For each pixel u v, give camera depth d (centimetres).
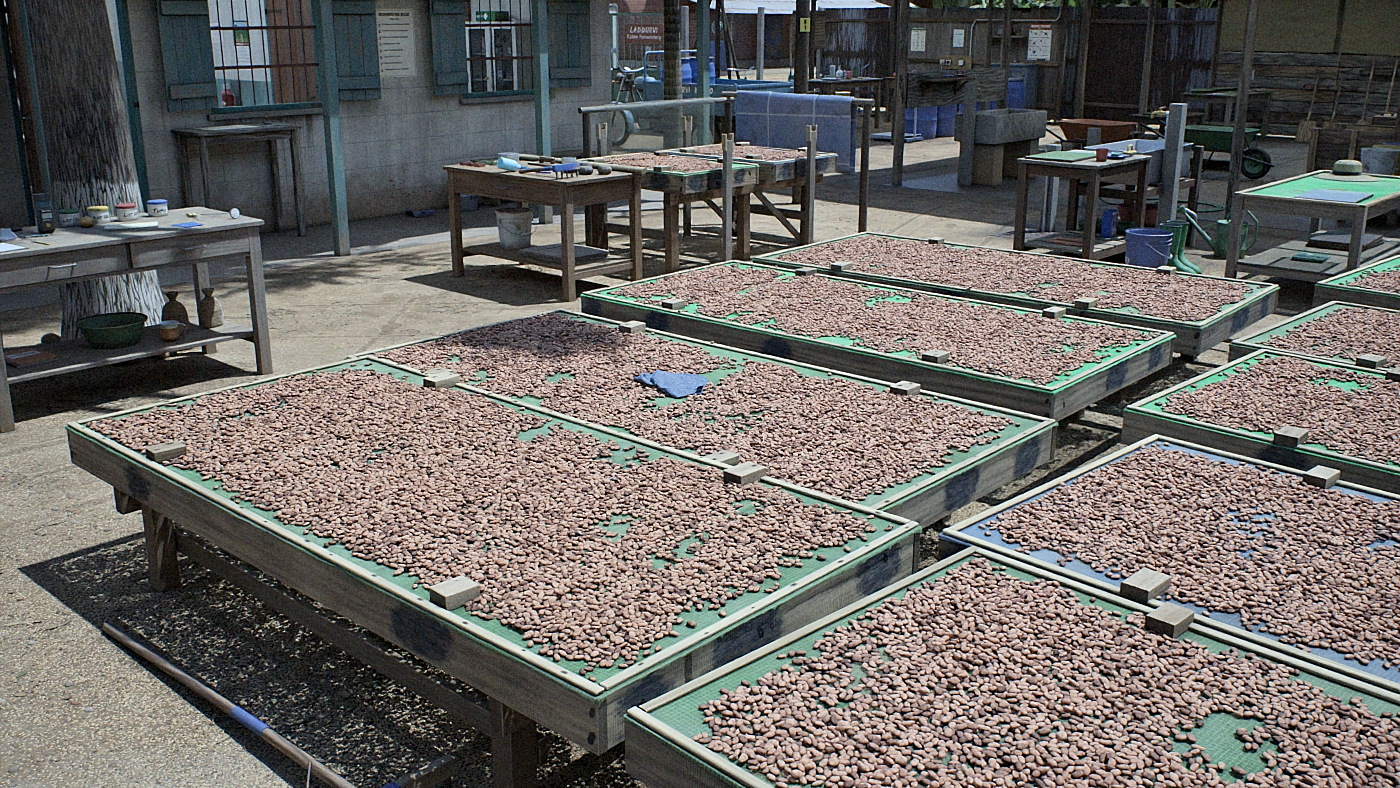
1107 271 680.7
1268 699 251.6
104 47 648.0
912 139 1832.6
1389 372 479.1
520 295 832.0
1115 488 364.4
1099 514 344.2
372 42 1096.5
